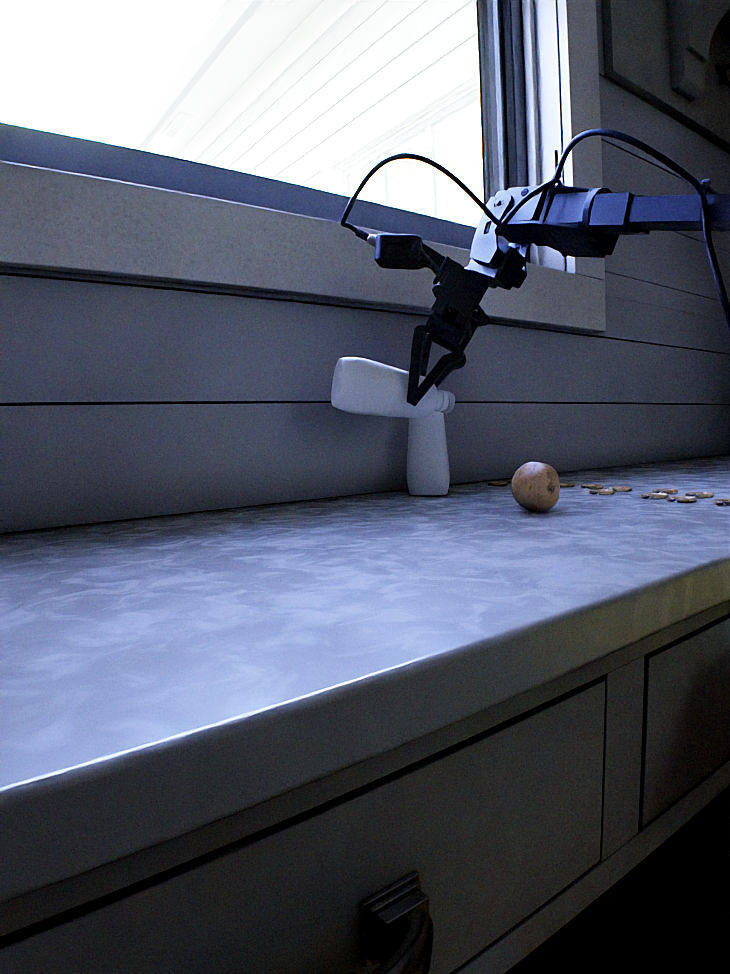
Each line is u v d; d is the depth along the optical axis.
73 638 0.257
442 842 0.264
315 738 0.194
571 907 0.331
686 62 1.175
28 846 0.145
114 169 0.665
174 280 0.639
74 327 0.593
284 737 0.188
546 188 0.562
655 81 1.163
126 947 0.183
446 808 0.264
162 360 0.648
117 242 0.594
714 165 1.365
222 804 0.176
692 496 0.657
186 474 0.670
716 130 1.325
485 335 0.936
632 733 0.357
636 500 0.654
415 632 0.253
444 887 0.267
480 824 0.278
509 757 0.288
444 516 0.587
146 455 0.643
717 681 0.422
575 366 1.076
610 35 1.072
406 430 0.853
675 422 1.300
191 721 0.179
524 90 1.057
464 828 0.272
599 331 1.092
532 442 1.016
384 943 0.232
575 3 1.004
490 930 0.288
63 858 0.150
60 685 0.207
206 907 0.198
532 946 0.311
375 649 0.235
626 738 0.353
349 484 0.801
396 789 0.246
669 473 0.982
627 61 1.102
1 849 0.141
